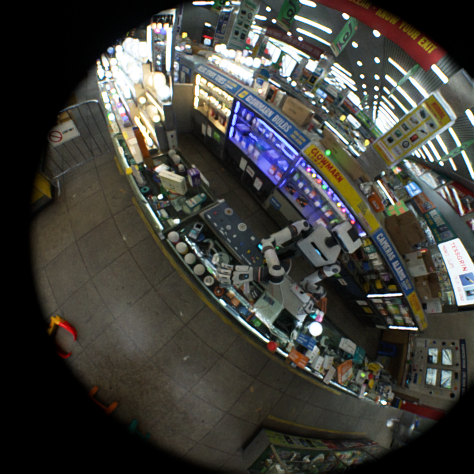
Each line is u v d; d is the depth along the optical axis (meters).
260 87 1.167
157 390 0.627
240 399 0.945
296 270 2.093
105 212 0.990
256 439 0.650
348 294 2.133
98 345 0.512
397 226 1.167
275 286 0.829
